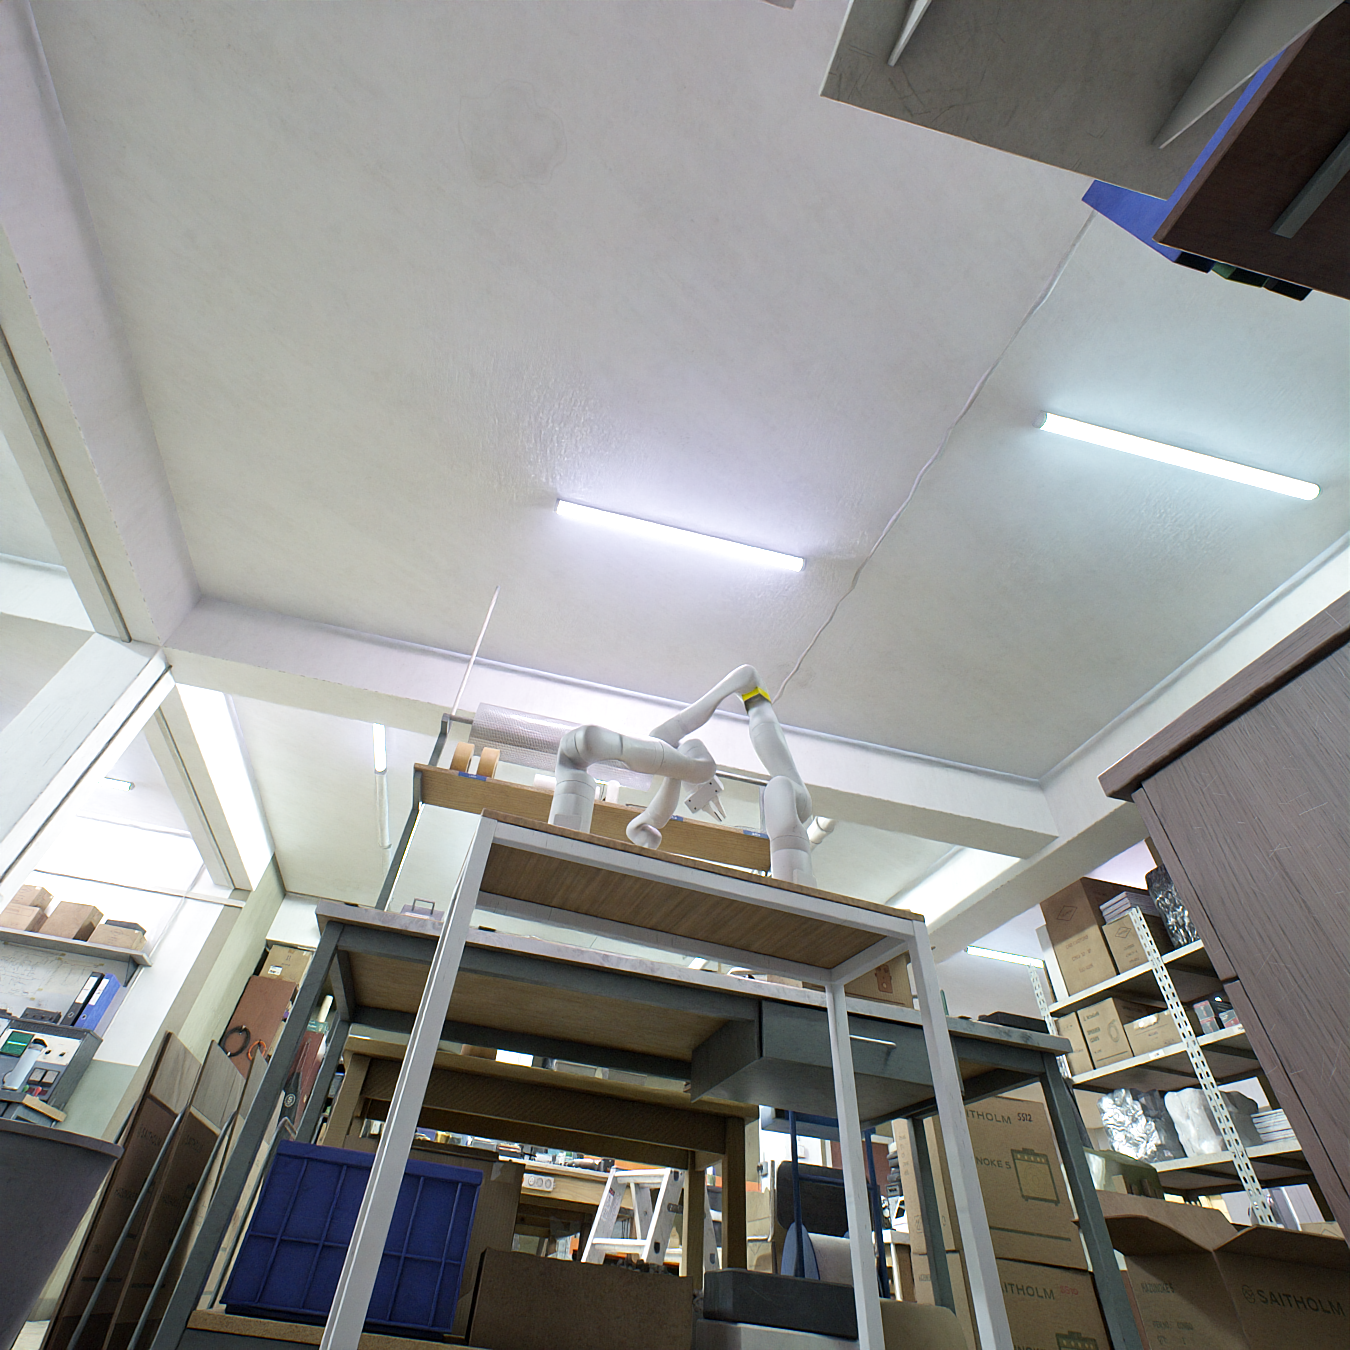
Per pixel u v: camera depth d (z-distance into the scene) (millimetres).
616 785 2545
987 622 3349
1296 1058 505
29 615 3462
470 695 3711
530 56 2004
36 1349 2943
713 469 2904
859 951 1492
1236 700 602
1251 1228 1492
